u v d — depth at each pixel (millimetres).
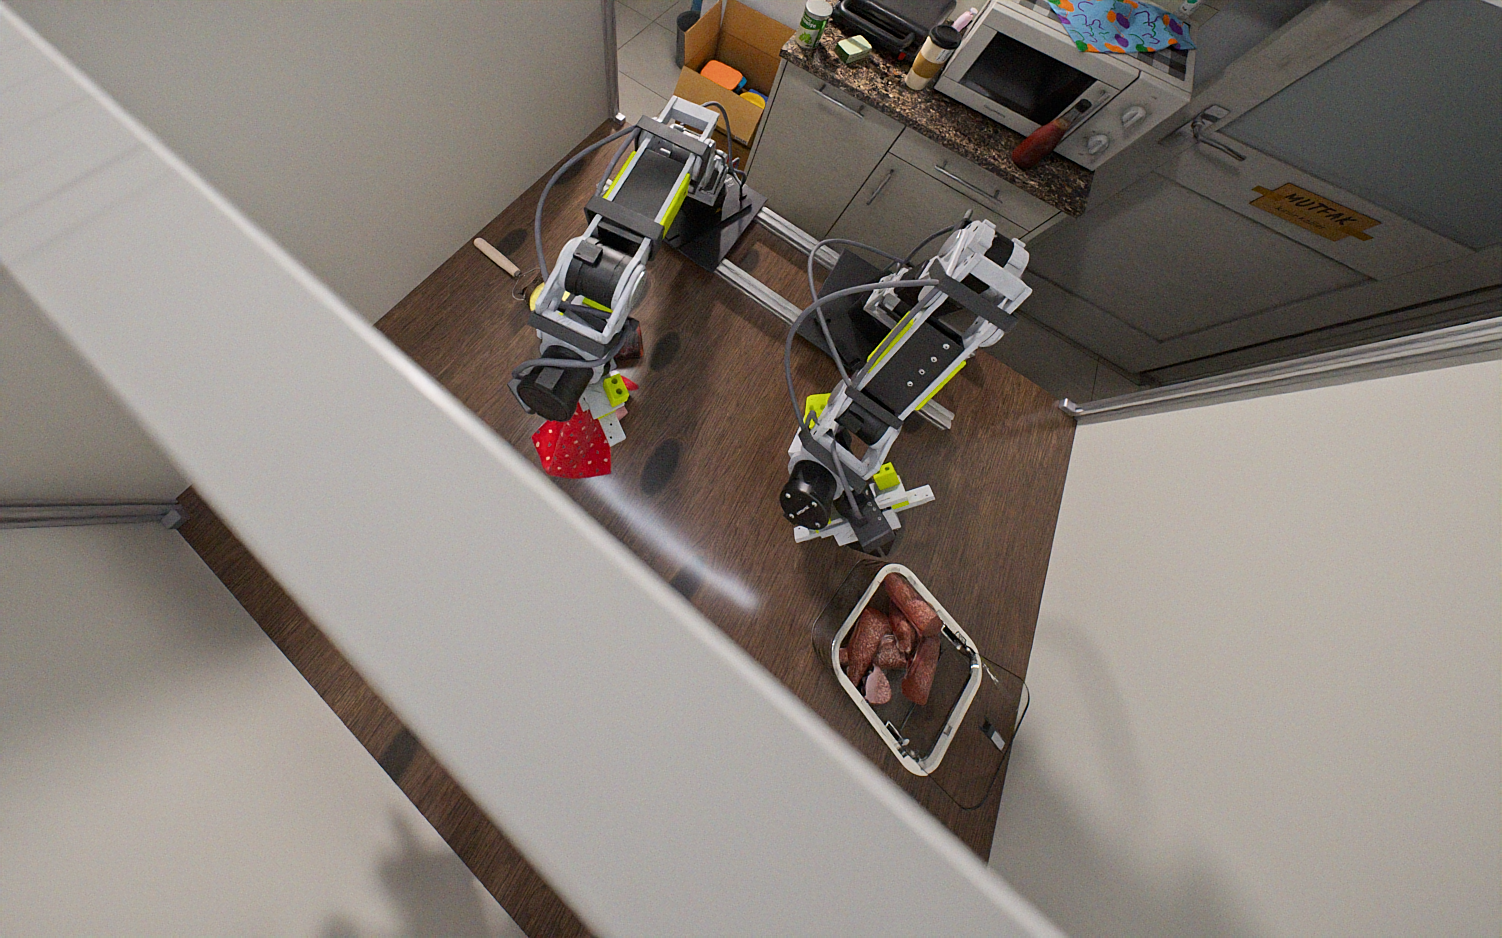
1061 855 538
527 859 557
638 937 65
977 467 841
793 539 752
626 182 508
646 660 80
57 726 391
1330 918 367
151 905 344
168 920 343
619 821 70
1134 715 554
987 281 494
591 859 68
